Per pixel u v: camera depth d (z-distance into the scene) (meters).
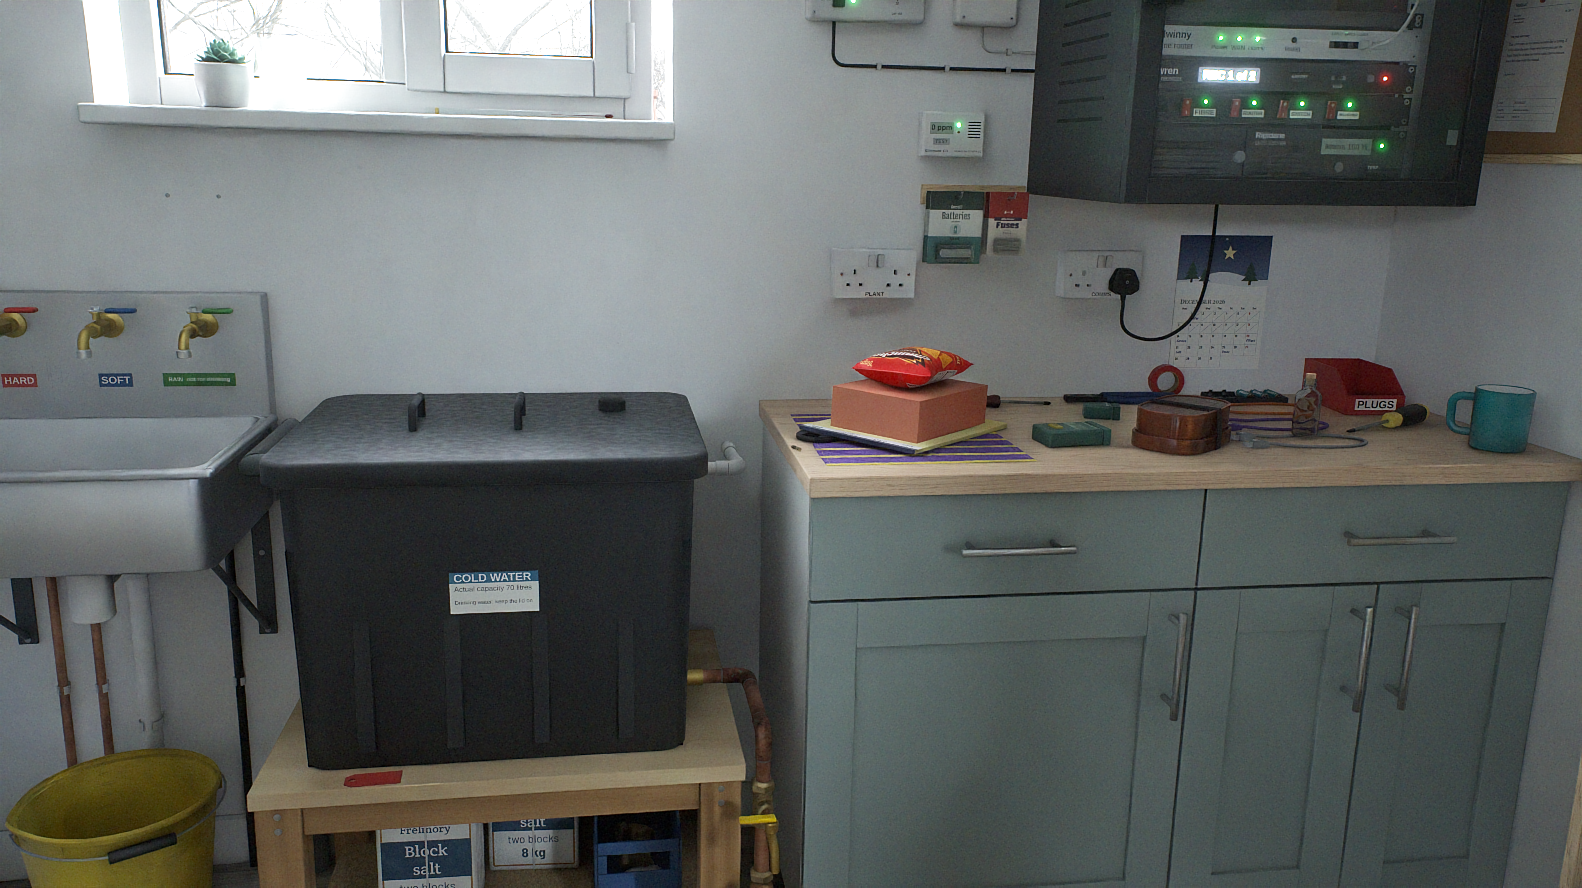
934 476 1.708
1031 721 1.858
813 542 1.729
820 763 1.810
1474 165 1.859
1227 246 2.271
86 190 1.958
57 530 1.685
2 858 2.173
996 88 2.140
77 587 1.854
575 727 1.771
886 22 2.068
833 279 2.142
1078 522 1.785
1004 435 1.958
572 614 1.726
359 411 1.917
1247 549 1.837
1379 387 2.248
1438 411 2.197
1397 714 1.945
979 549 1.727
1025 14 2.119
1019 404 2.206
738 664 2.315
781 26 2.061
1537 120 1.956
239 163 1.982
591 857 2.154
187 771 2.094
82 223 1.968
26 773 2.156
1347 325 2.346
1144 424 1.879
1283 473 1.789
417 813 1.727
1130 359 2.295
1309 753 1.946
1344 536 1.856
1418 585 1.896
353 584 1.667
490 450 1.689
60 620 2.088
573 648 1.739
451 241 2.059
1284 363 2.344
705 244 2.125
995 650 1.821
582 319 2.122
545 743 1.770
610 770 1.747
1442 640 1.935
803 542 1.789
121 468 2.014
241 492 1.868
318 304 2.050
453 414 1.910
